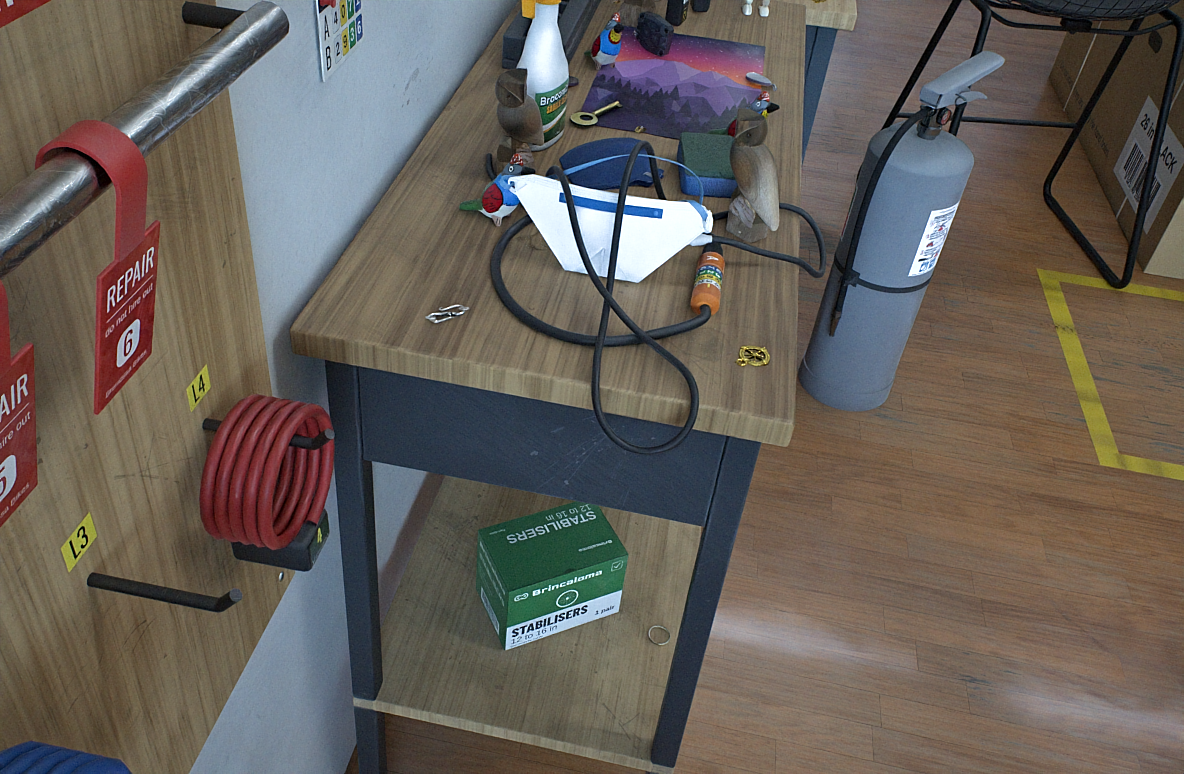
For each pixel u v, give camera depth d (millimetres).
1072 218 3070
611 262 910
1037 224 3023
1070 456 2214
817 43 1849
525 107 1051
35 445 480
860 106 3599
